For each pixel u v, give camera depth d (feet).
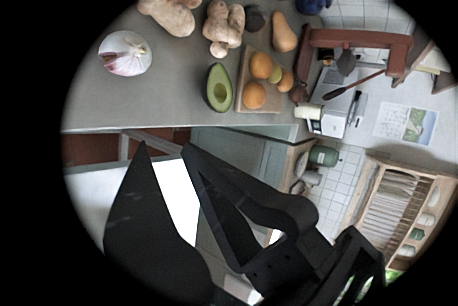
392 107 4.048
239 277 4.281
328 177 4.956
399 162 3.989
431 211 3.761
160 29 0.723
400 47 1.691
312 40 2.128
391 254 3.706
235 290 4.282
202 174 0.291
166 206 0.167
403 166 3.588
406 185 3.439
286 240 0.207
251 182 0.273
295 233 0.200
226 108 1.108
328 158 4.087
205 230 4.659
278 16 1.384
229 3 1.005
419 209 3.322
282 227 0.210
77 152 2.546
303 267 0.193
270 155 3.459
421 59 1.909
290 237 0.204
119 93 0.668
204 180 0.297
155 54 0.747
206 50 0.988
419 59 1.930
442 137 3.597
